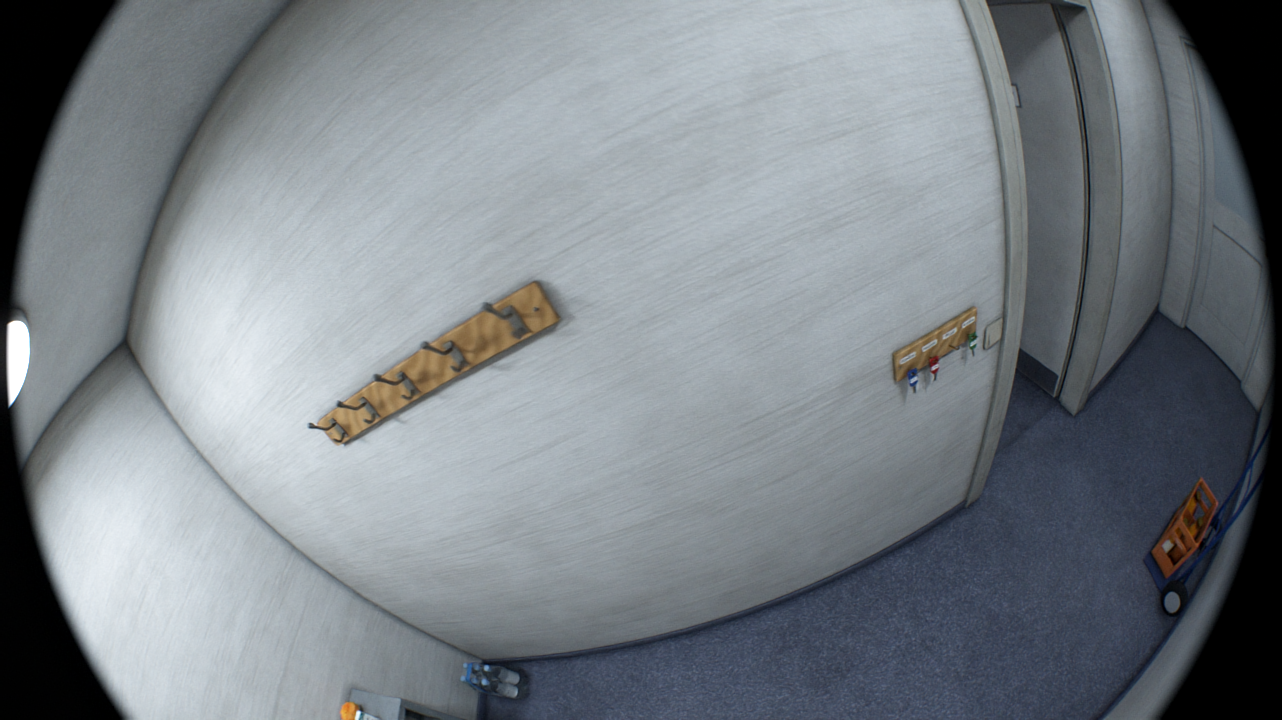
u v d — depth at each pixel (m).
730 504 1.033
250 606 0.728
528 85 0.499
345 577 1.194
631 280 0.684
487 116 0.516
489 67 0.474
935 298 0.758
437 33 0.426
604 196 0.605
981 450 1.110
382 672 1.113
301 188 0.508
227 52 0.265
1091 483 0.910
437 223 0.593
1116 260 0.725
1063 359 1.211
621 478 0.933
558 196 0.597
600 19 0.454
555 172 0.577
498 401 0.787
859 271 0.710
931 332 0.800
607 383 0.788
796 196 0.627
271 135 0.437
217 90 0.325
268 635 0.727
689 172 0.596
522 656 1.657
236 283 0.564
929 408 0.944
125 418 0.466
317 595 1.066
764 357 0.792
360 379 0.727
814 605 1.390
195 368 0.642
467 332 0.682
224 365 0.656
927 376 0.879
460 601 1.266
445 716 0.946
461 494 0.927
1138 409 0.859
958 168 0.599
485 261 0.638
